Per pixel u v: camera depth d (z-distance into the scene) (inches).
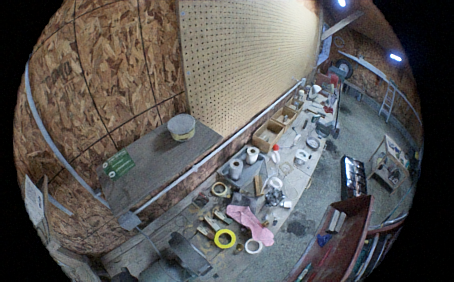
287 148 50.84
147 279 14.97
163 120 23.23
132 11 10.93
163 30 15.42
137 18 12.00
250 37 26.27
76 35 7.50
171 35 16.66
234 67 27.69
